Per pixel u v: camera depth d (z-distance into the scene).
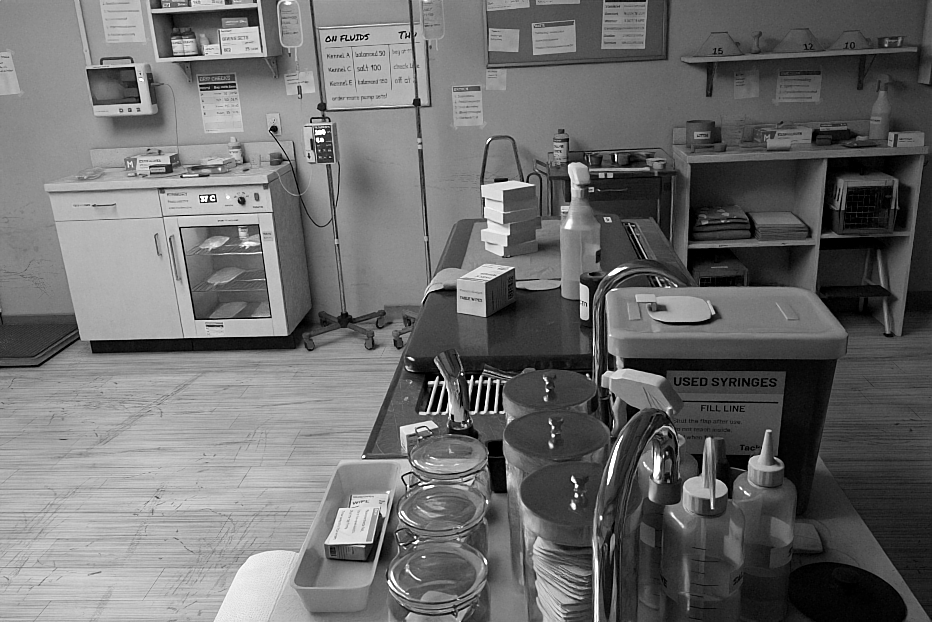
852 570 0.841
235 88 4.177
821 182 3.736
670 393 0.867
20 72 4.231
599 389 1.175
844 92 3.971
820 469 1.089
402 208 4.319
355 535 0.953
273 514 2.732
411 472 0.956
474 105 4.117
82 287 4.093
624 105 4.066
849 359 3.714
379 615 0.857
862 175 3.797
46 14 4.126
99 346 4.281
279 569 1.065
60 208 3.965
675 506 0.741
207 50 3.921
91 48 4.165
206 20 4.059
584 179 1.652
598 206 4.240
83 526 2.721
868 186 4.051
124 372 4.016
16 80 4.245
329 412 3.462
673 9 3.905
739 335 0.901
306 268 4.439
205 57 3.885
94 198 3.936
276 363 4.026
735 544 0.714
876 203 3.954
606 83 4.038
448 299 1.778
